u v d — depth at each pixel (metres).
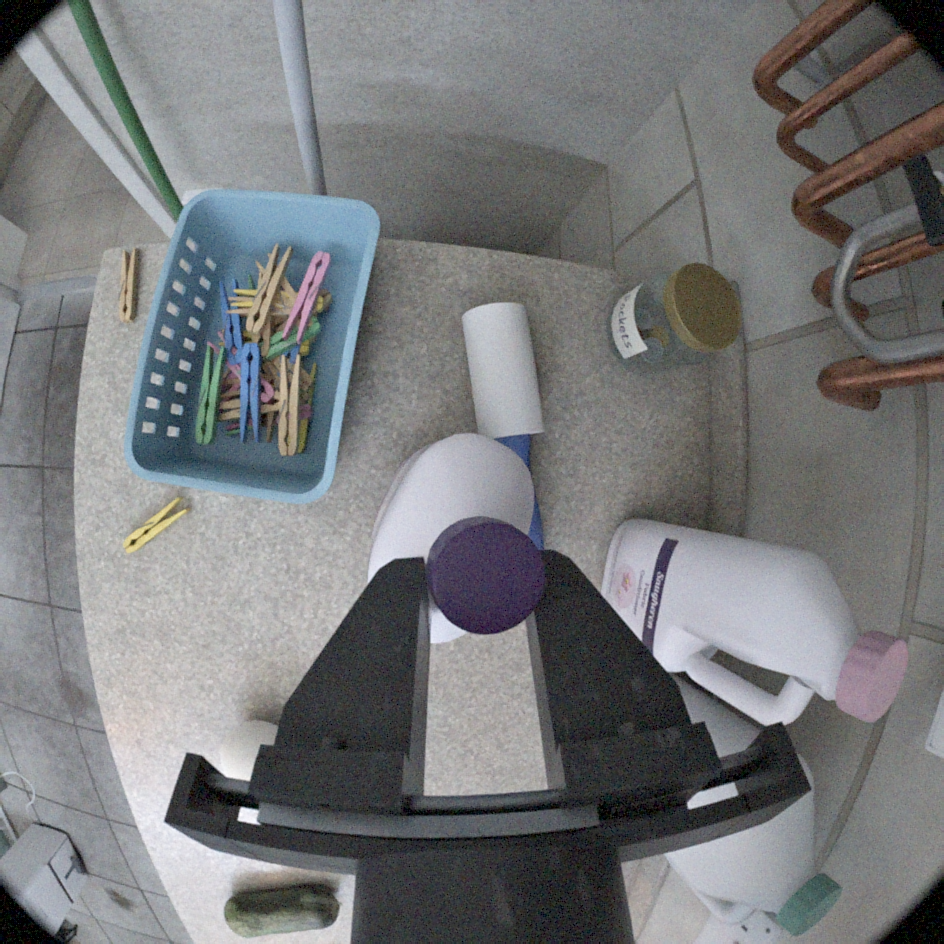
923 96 0.129
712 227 0.409
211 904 0.317
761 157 0.315
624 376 0.398
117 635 0.311
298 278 0.339
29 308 0.988
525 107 0.509
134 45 0.287
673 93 0.427
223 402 0.298
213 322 0.323
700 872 0.204
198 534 0.328
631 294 0.352
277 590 0.342
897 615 0.210
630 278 0.399
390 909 0.052
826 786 0.229
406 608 0.129
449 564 0.120
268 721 0.339
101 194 1.026
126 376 0.312
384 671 0.110
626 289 0.399
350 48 0.388
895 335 0.216
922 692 0.175
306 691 0.104
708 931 0.253
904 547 0.212
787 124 0.206
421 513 0.161
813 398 0.301
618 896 0.056
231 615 0.334
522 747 0.384
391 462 0.359
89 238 1.028
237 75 0.400
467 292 0.369
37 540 1.015
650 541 0.335
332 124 0.540
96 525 0.308
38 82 0.819
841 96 0.156
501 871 0.055
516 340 0.325
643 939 0.376
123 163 0.505
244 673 0.335
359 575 0.355
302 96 0.299
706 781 0.077
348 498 0.352
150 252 0.312
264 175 0.653
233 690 0.333
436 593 0.120
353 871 0.077
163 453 0.280
